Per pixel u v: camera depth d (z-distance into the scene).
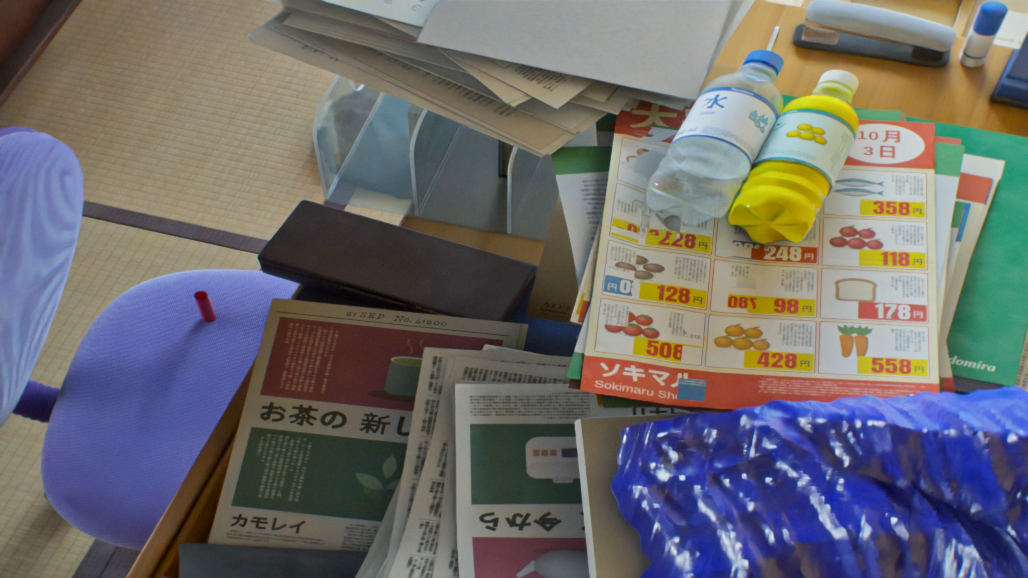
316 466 1.502
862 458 1.314
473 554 1.382
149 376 1.855
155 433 1.817
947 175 1.526
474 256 1.618
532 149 1.509
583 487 1.369
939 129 1.584
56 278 1.739
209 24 2.731
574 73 1.521
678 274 1.452
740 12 1.627
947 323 1.455
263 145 2.595
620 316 1.420
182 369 1.862
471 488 1.417
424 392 1.482
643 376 1.391
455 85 1.554
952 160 1.537
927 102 1.779
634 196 1.481
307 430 1.516
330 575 1.441
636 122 1.546
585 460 1.378
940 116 1.768
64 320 2.415
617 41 1.557
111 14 2.741
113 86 2.657
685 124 1.481
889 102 1.778
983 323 1.462
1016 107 1.772
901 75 1.799
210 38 2.714
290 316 1.560
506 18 1.559
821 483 1.310
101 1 2.756
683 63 1.546
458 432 1.444
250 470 1.499
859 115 1.584
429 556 1.390
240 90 2.655
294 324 1.556
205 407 1.838
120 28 2.724
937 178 1.525
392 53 1.575
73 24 2.728
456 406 1.457
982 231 1.518
